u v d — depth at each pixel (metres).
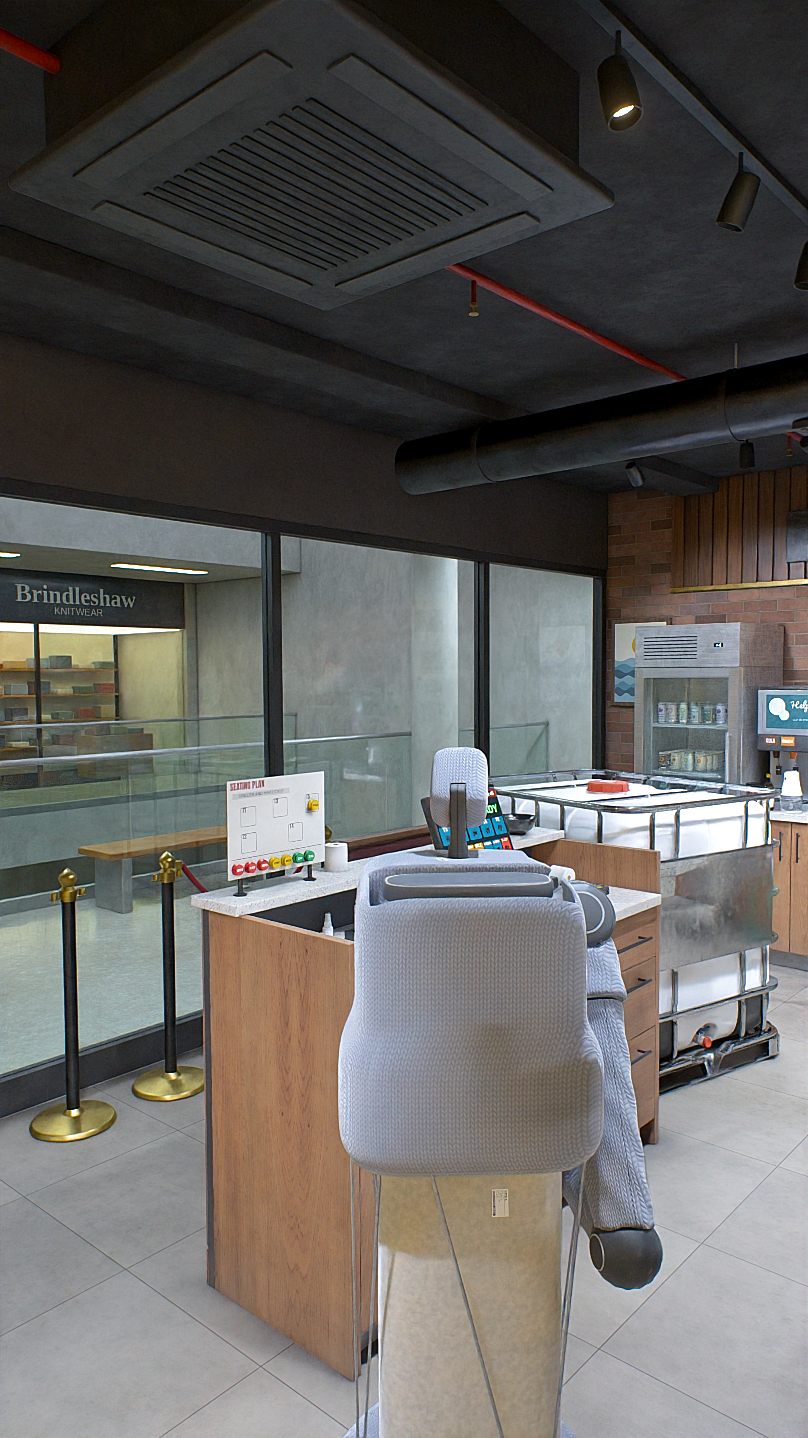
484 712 6.010
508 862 1.765
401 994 1.566
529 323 3.591
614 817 3.892
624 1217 1.629
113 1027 4.719
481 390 4.433
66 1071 3.691
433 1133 1.562
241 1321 2.576
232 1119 2.621
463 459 4.580
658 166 2.491
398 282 2.526
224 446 4.438
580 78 2.123
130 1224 3.032
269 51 1.594
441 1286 1.644
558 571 6.603
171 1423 2.232
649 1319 2.576
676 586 6.685
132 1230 2.999
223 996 2.622
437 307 3.429
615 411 4.045
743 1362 2.418
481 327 3.629
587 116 2.266
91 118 1.821
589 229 2.838
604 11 1.874
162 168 1.957
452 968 1.567
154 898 7.432
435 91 1.704
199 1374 2.385
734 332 3.704
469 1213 1.638
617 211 2.729
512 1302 1.652
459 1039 1.570
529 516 6.284
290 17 1.513
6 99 2.193
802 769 5.828
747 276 3.183
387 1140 1.564
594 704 7.111
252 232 2.230
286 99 1.726
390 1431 1.675
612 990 1.773
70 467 3.875
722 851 4.044
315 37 1.560
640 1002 3.401
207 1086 2.689
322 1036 2.368
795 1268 2.794
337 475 4.980
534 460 4.362
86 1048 4.092
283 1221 2.499
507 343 3.806
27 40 1.992
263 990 2.509
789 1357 2.435
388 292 3.293
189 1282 2.742
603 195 2.088
